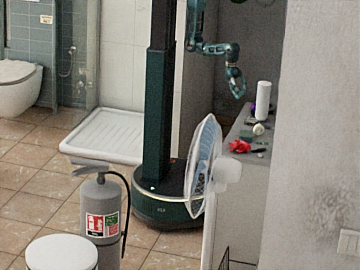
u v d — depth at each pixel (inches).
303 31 78.16
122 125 222.03
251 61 220.38
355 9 75.68
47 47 221.35
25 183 188.33
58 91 234.80
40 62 223.97
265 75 220.87
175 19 164.16
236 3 210.18
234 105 227.27
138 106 229.13
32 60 224.47
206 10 200.65
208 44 158.44
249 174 141.34
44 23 218.54
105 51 225.01
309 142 82.83
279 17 212.87
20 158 201.16
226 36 219.50
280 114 82.51
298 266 89.38
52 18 217.20
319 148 82.78
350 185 83.45
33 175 192.62
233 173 113.10
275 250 89.37
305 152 83.42
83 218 139.67
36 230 168.04
